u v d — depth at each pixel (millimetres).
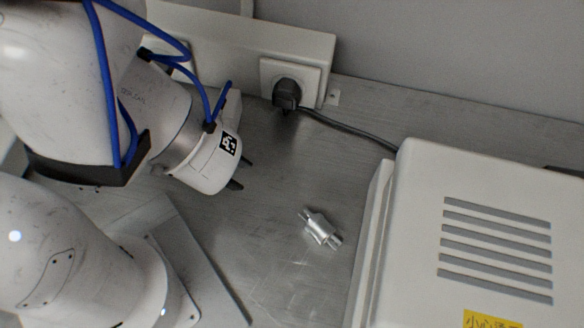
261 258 517
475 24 578
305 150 592
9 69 216
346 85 651
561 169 561
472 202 385
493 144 613
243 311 486
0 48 212
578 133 631
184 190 554
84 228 274
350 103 635
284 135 602
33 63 217
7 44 212
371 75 716
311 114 616
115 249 342
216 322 467
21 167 535
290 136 602
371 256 438
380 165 494
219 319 469
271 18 651
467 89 694
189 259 499
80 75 232
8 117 250
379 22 612
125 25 256
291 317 486
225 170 400
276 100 566
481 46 609
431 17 584
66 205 263
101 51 230
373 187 506
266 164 578
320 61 535
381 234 410
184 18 557
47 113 238
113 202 541
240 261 514
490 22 570
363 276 429
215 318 469
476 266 354
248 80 599
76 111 243
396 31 620
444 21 585
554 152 612
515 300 344
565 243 370
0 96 230
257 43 543
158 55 327
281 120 614
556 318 339
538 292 348
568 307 344
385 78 714
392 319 333
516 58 614
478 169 402
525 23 559
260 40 545
